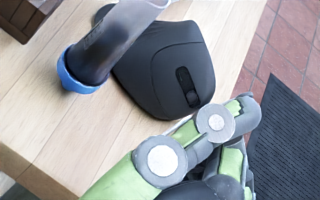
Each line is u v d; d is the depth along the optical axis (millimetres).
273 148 1826
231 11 571
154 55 418
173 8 519
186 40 413
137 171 218
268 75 2012
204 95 405
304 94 2086
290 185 1790
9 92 376
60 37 424
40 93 390
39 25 381
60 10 437
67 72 370
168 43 416
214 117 236
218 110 238
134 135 420
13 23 387
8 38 396
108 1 473
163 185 219
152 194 213
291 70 2112
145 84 420
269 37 2133
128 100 434
